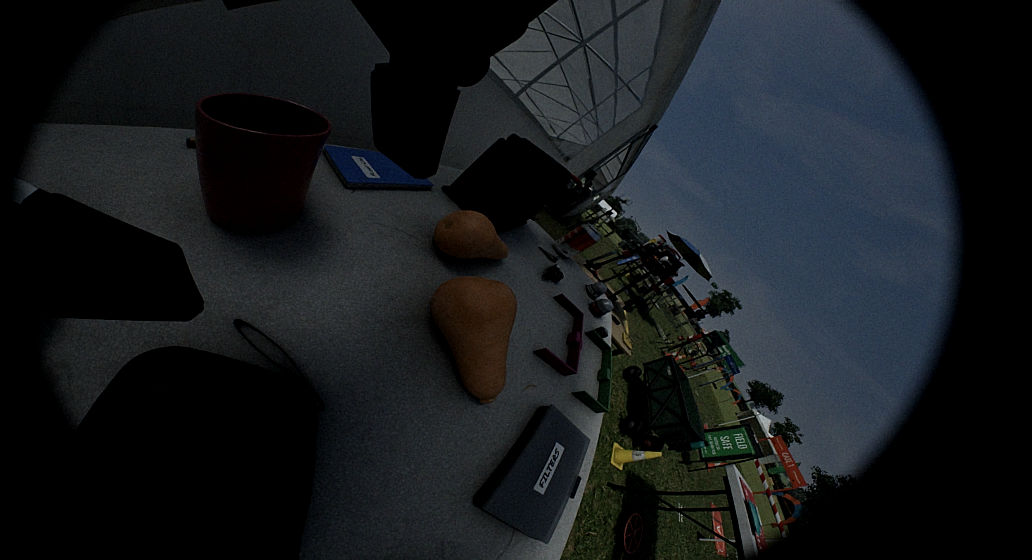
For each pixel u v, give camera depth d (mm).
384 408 86
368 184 226
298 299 104
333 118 308
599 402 184
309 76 200
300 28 118
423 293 177
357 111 326
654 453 578
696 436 604
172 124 103
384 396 92
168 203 62
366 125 374
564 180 380
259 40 100
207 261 72
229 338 60
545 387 169
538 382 170
